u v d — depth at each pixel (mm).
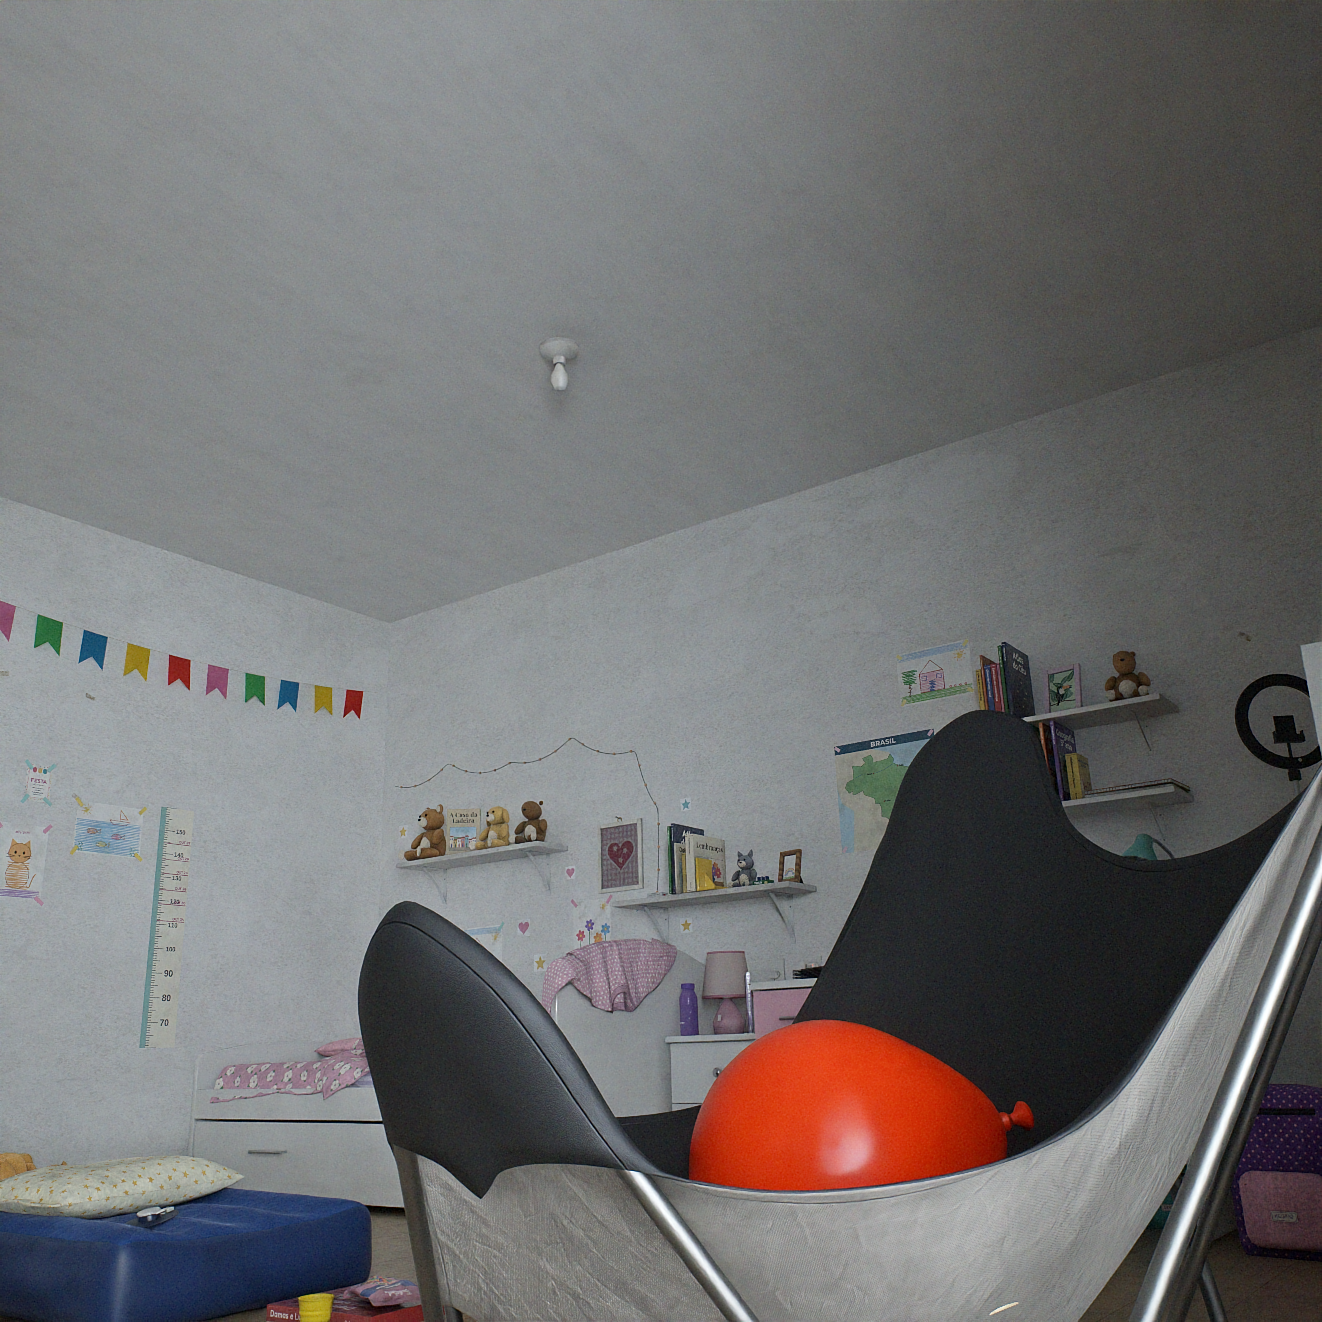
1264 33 2933
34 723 5028
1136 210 3547
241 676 5880
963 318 4050
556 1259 700
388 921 621
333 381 4318
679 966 4758
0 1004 4700
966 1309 646
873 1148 878
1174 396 4390
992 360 4304
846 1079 912
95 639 5299
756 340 4142
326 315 3935
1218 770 4021
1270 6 2857
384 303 3882
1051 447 4628
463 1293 768
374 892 6256
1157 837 4087
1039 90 3089
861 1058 930
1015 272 3816
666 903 5039
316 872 5995
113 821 5213
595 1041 4283
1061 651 4427
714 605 5413
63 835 5030
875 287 3872
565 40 2896
